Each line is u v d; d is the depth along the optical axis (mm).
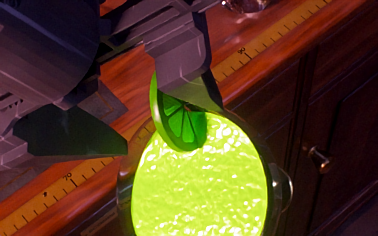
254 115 826
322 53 839
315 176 1148
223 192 441
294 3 746
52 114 428
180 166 461
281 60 715
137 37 370
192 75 357
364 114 1119
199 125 453
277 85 814
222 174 444
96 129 450
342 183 1306
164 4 353
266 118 856
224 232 436
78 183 651
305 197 1189
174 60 364
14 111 398
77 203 642
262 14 741
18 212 639
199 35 361
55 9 344
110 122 682
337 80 930
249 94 712
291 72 816
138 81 704
